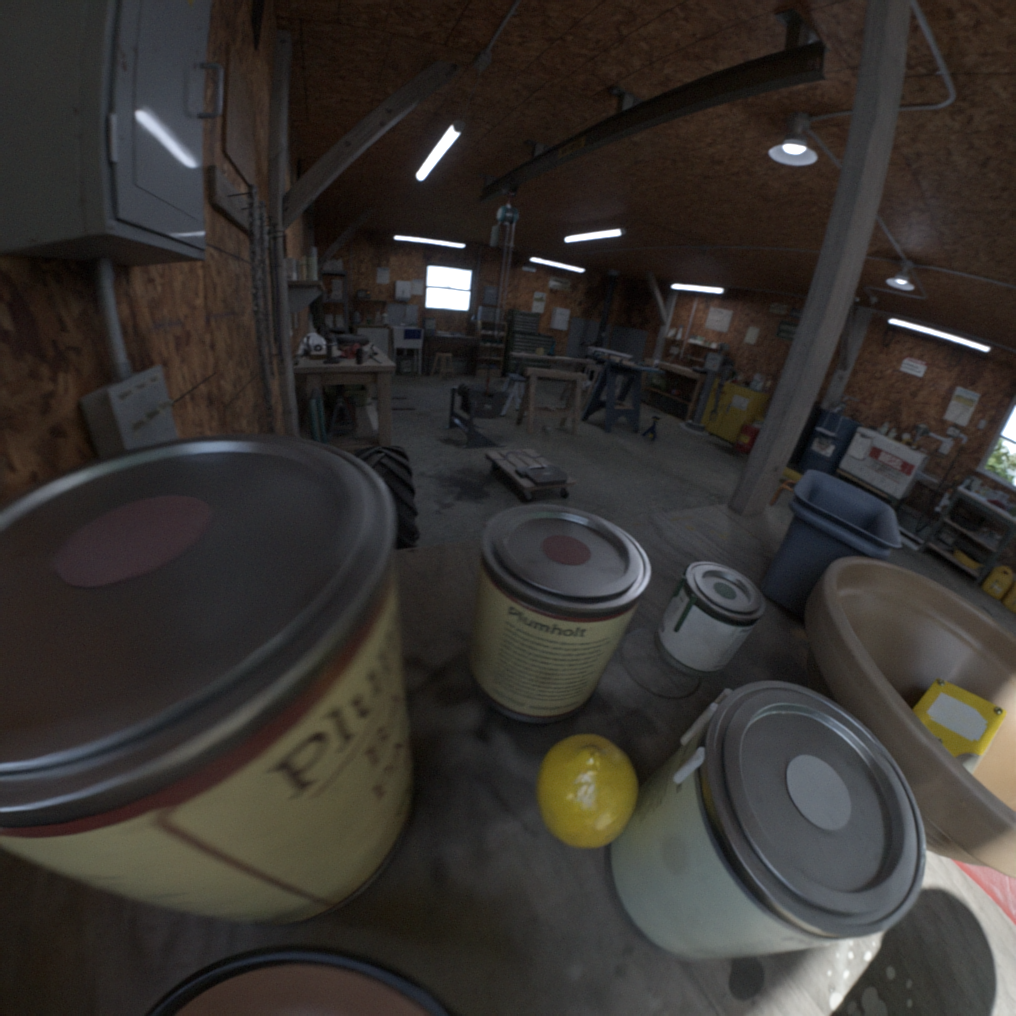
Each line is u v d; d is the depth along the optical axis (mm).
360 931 134
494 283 6624
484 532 235
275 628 67
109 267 266
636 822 157
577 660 212
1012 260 1008
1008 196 653
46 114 103
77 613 63
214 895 70
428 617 330
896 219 1398
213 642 66
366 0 726
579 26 841
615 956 132
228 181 648
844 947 117
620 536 247
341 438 2493
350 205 3785
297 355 2258
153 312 431
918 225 1321
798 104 911
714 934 99
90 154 139
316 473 136
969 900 112
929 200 1052
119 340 311
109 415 300
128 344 370
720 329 5672
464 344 7126
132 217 201
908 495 3485
